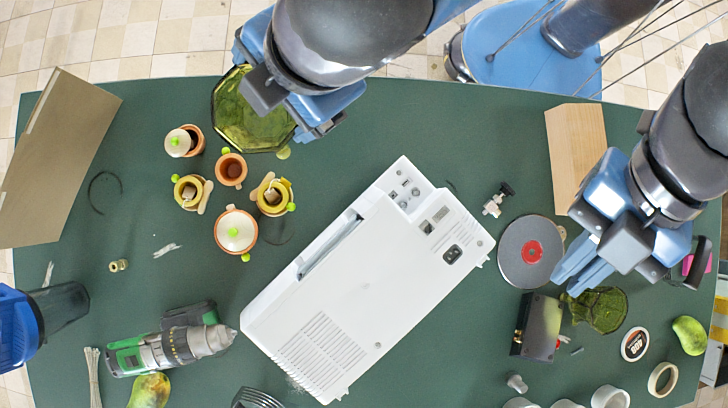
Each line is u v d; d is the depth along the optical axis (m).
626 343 0.837
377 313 0.657
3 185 0.492
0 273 1.458
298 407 0.786
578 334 0.832
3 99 1.443
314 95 0.303
